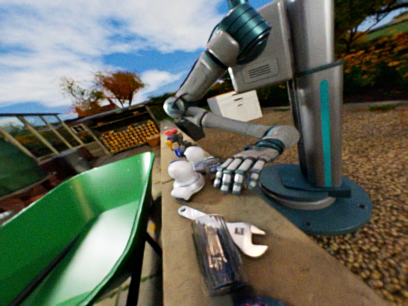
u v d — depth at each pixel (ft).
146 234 1.706
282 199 2.121
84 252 1.768
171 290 0.670
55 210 2.237
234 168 0.841
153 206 3.531
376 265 1.382
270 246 0.730
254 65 1.332
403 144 2.901
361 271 1.371
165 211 1.210
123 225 2.039
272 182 2.382
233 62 1.117
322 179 1.881
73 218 2.309
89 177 2.979
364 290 0.510
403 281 1.244
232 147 5.349
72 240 2.014
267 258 0.684
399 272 1.299
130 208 2.388
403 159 2.532
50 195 2.384
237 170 0.803
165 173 1.953
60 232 2.034
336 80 1.286
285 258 0.665
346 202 1.945
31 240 1.769
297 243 0.709
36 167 5.692
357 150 3.128
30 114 9.029
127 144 11.480
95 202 2.648
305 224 1.814
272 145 1.029
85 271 1.519
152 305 1.765
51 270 1.630
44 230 1.936
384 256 1.426
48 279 1.551
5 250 1.566
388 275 1.300
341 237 1.679
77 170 8.607
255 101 8.493
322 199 1.936
